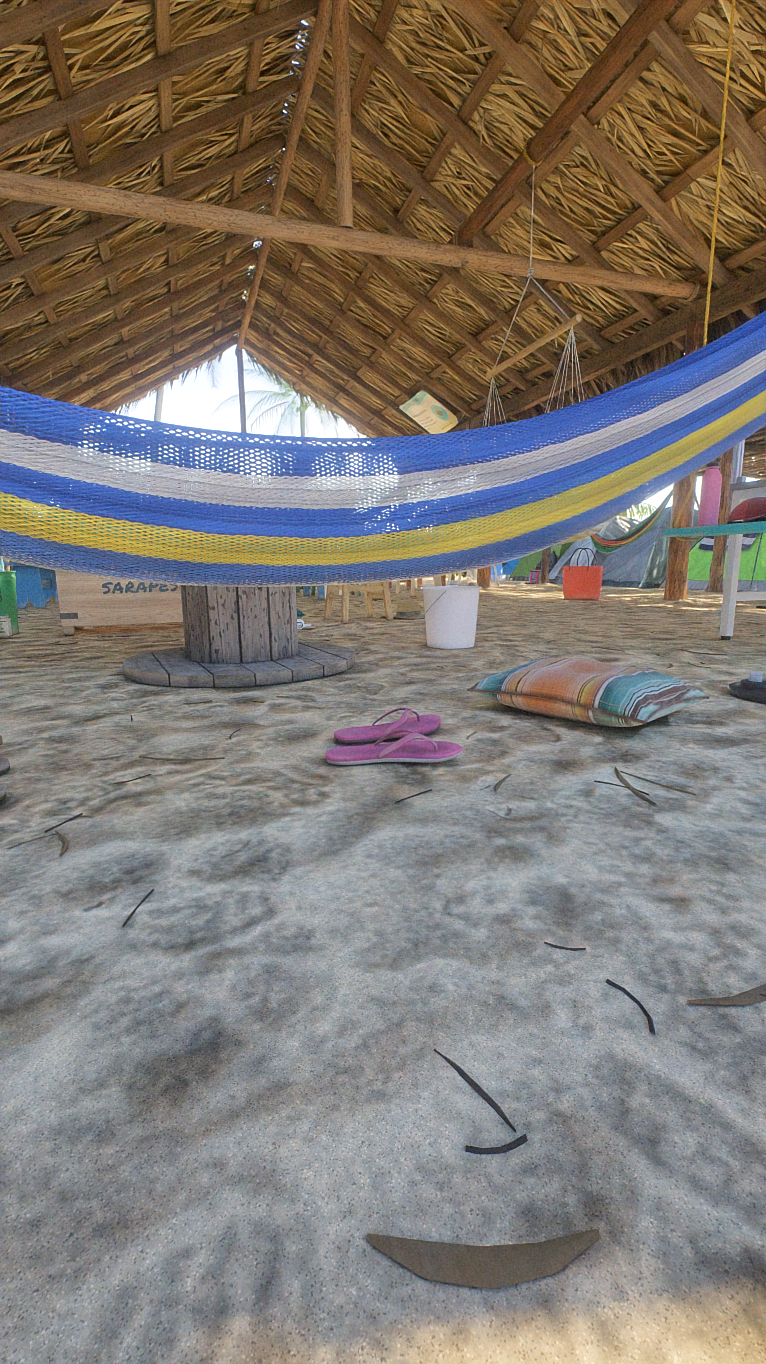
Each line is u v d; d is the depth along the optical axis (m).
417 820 0.875
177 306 7.804
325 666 2.006
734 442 0.899
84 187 3.492
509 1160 0.377
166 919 0.634
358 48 4.507
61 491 0.617
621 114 4.043
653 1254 0.324
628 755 1.149
